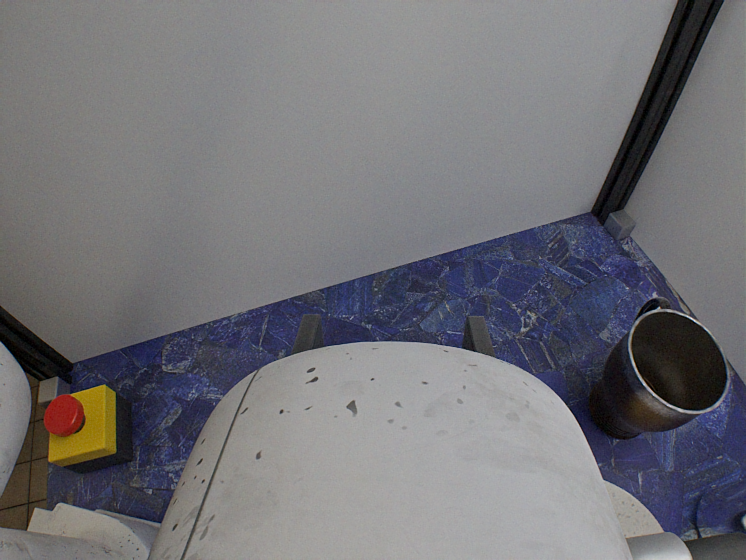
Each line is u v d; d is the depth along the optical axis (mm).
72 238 317
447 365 63
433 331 455
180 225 352
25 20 185
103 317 404
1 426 154
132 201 314
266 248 412
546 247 520
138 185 305
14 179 255
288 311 478
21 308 350
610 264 500
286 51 266
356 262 477
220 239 381
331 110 315
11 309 346
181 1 215
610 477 351
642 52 353
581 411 392
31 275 327
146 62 236
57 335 398
